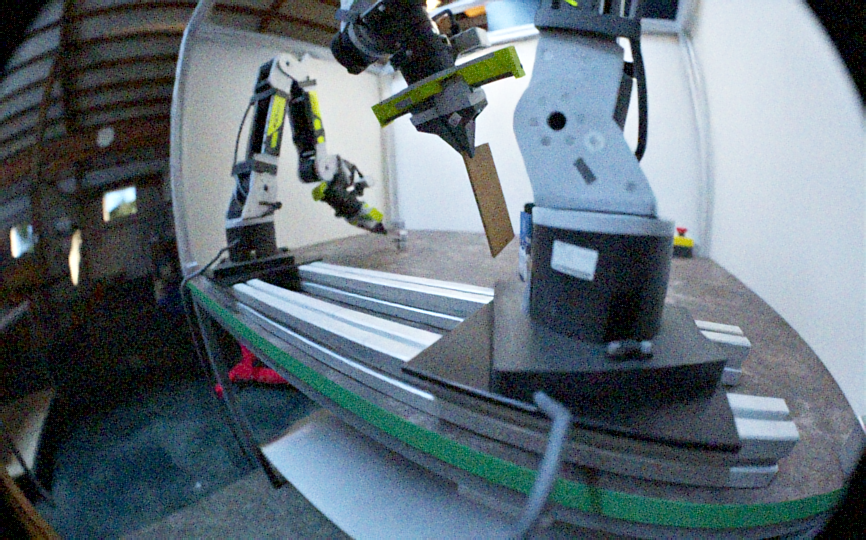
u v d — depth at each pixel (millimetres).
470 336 194
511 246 778
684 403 98
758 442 60
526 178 943
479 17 1400
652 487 97
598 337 139
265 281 544
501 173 990
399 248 816
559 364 127
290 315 266
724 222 485
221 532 621
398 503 686
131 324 2419
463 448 157
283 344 286
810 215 130
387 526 607
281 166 864
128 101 2838
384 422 197
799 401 81
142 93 2976
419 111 293
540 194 155
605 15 91
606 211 137
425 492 724
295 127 554
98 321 2418
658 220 116
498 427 153
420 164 1176
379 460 853
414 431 180
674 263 542
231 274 404
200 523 623
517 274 507
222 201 722
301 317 254
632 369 114
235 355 1943
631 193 120
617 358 121
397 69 250
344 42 245
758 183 284
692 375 106
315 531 732
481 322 215
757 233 309
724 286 364
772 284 250
